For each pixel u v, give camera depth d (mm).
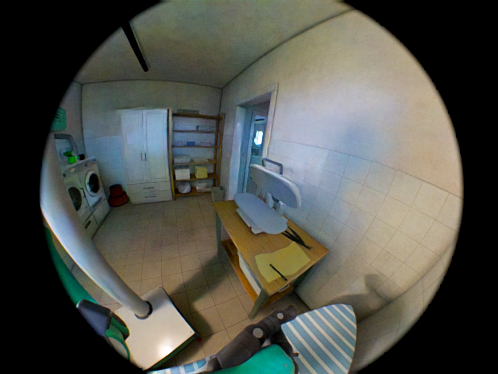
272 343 91
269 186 998
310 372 158
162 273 1109
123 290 395
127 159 1756
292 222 1126
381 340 206
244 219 1025
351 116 603
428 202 300
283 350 74
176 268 1223
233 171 2423
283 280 591
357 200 649
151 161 2033
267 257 735
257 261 699
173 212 2212
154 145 1952
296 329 309
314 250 814
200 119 2596
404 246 393
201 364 175
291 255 764
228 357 63
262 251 779
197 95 2309
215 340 640
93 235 1141
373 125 504
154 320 511
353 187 667
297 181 1071
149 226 1726
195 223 2053
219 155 2764
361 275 595
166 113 1823
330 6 302
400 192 427
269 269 653
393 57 263
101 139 1575
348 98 584
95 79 940
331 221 818
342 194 736
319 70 683
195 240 1705
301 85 859
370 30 271
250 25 663
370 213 579
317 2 304
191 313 816
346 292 669
